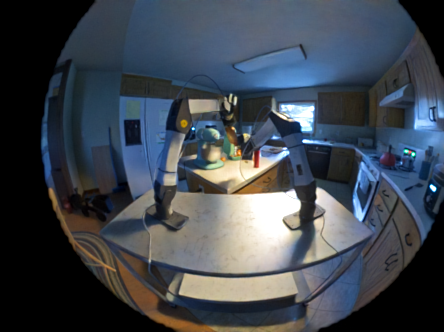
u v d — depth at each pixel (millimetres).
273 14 849
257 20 952
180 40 1196
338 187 2165
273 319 277
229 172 948
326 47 1233
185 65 1928
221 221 396
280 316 297
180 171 2371
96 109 1313
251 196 573
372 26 574
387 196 590
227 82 3051
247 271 211
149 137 1673
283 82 2902
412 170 634
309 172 410
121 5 350
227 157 1327
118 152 1750
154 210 382
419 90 390
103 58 958
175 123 371
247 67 2019
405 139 923
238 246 291
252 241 311
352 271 515
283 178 1566
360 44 936
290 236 322
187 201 495
